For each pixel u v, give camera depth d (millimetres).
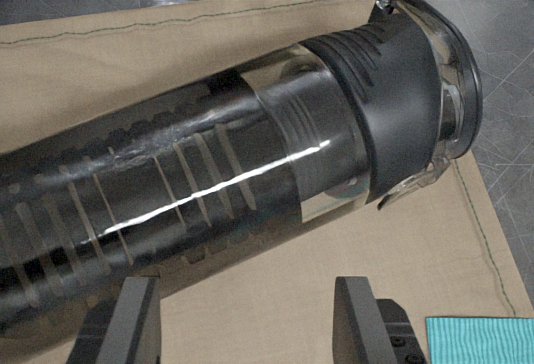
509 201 313
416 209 306
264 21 338
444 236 302
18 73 314
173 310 278
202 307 280
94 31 326
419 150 261
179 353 272
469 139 273
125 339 130
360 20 344
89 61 320
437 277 295
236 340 276
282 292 286
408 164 262
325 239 296
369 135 247
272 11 341
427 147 263
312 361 276
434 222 304
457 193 311
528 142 326
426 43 260
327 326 282
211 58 327
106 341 129
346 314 141
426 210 306
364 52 256
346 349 140
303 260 292
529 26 353
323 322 282
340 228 299
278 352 276
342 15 344
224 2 340
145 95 316
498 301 293
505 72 341
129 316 138
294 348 277
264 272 288
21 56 317
